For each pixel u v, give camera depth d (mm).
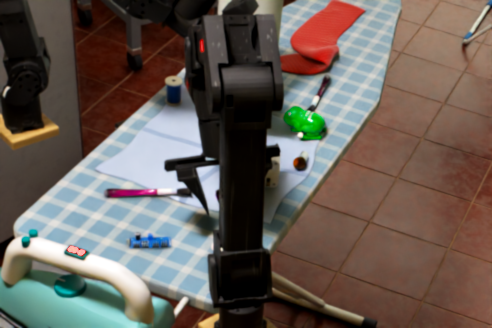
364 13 2208
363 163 3272
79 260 1295
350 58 2051
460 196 3214
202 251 1542
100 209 1581
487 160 3392
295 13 2161
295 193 1686
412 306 2792
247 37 1216
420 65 3809
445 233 3059
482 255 3006
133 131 1751
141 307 1303
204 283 1490
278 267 2832
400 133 3438
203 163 1482
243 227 1295
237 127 1204
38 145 2568
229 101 1207
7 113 1651
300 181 1712
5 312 1386
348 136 1838
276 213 1638
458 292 2865
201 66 1389
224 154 1232
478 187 3266
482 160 3388
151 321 1330
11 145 1656
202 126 1456
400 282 2860
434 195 3198
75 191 1605
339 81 1977
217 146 1464
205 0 1587
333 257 2899
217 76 1174
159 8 1572
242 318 1356
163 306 1355
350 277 2847
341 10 2193
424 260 2949
